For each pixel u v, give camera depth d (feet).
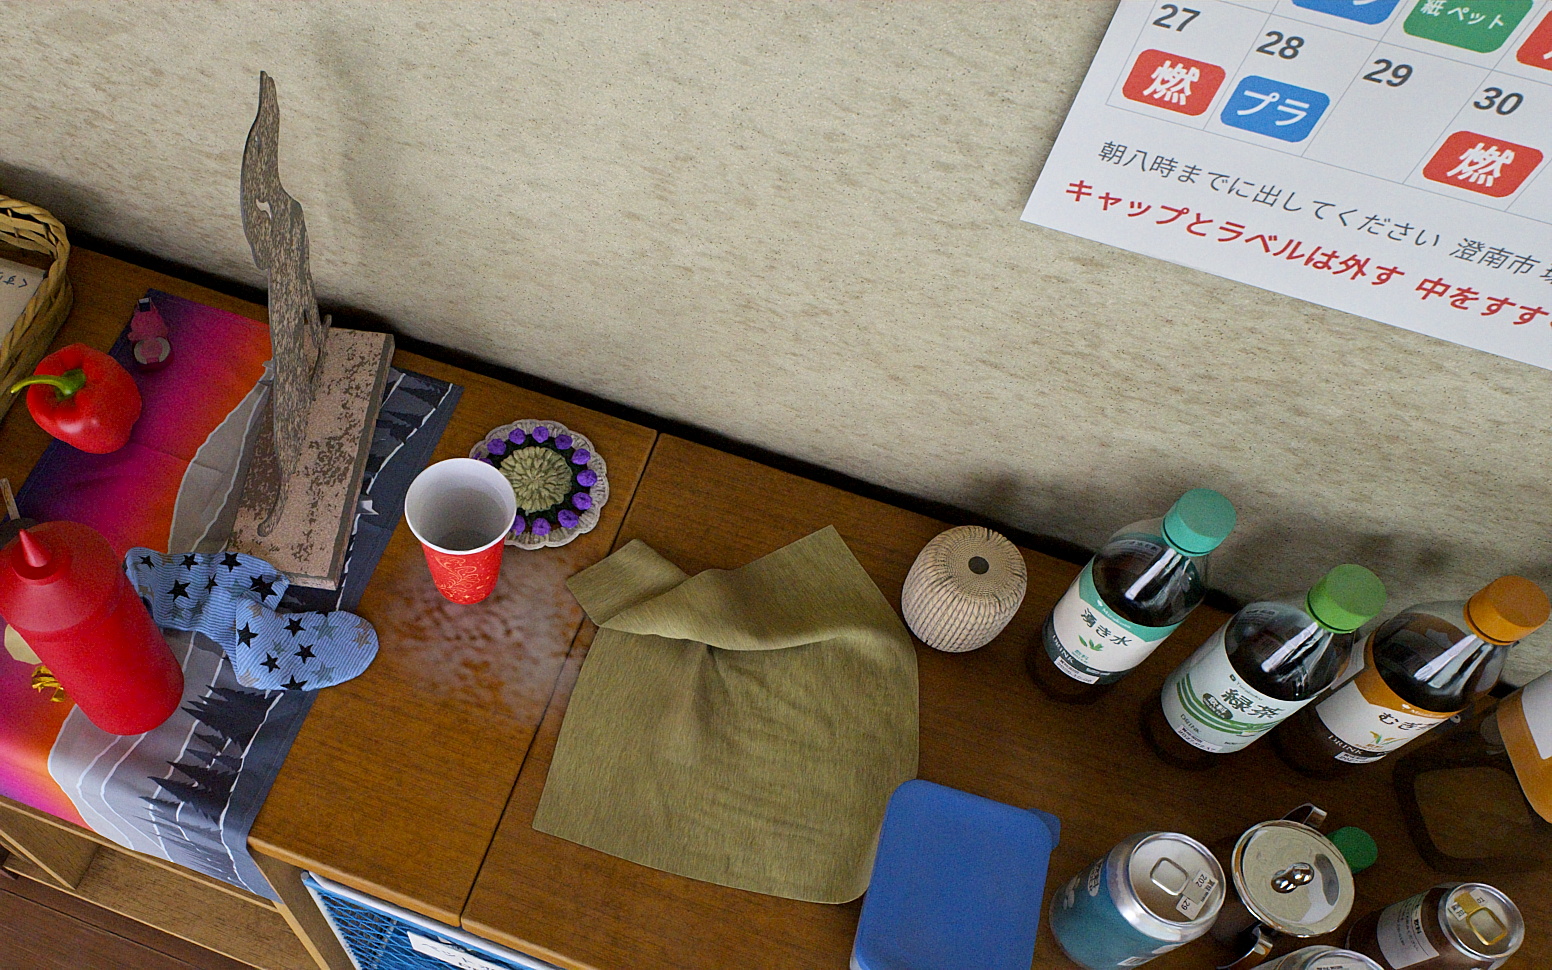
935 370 3.101
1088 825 3.156
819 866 3.109
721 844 3.130
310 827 3.147
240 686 3.290
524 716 3.264
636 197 2.965
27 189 3.815
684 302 3.213
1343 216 2.325
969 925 2.811
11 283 3.711
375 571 3.426
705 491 3.527
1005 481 3.362
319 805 3.170
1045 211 2.535
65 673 2.892
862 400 3.290
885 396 3.245
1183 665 3.052
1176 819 3.163
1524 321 2.369
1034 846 2.881
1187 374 2.829
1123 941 2.751
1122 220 2.491
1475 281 2.338
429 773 3.203
